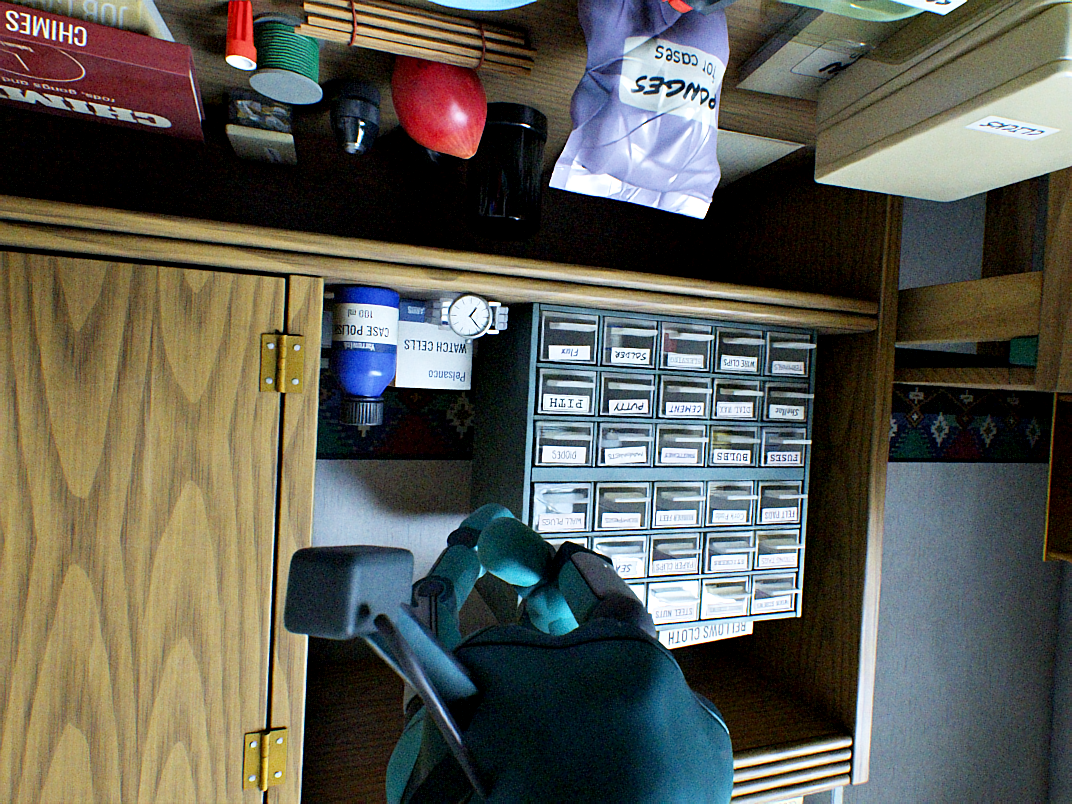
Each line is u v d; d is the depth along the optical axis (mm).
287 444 419
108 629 387
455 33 423
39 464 372
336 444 713
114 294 381
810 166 681
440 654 150
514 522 228
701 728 168
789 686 681
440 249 448
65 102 452
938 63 363
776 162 675
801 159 662
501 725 150
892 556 1010
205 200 628
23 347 367
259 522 414
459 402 760
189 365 396
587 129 386
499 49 432
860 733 600
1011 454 1097
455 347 540
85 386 378
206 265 406
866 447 599
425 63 446
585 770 146
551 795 140
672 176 410
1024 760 1139
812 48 423
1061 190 484
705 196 449
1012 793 1131
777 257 728
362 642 731
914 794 1047
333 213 669
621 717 153
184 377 396
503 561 220
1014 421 1097
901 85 391
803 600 667
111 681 388
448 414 756
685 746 157
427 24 418
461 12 426
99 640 385
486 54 432
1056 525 541
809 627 658
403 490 741
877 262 596
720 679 698
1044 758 1158
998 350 763
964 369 604
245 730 415
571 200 761
